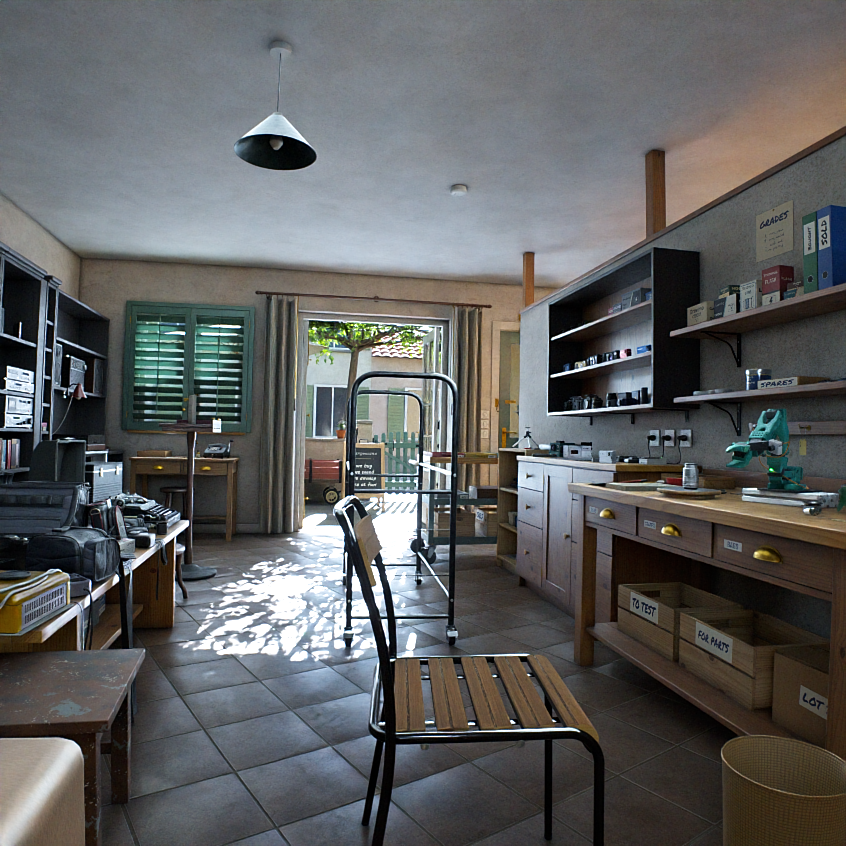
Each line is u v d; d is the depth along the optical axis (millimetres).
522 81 2783
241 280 6053
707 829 1481
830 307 2091
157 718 2032
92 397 5680
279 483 5886
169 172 3844
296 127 3260
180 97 2958
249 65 2692
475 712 1165
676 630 2219
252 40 2512
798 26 2292
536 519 3763
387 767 1031
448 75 2752
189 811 1521
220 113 3115
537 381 5027
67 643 1675
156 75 2765
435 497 4836
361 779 1707
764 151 3351
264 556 4886
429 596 3775
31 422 4124
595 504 2552
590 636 2638
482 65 2668
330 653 2730
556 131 3241
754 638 2203
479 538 4768
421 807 1578
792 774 1327
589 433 4082
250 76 2779
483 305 6373
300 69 2723
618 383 3693
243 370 6003
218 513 5959
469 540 4753
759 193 2545
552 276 6178
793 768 1328
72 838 79
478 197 4188
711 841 1431
